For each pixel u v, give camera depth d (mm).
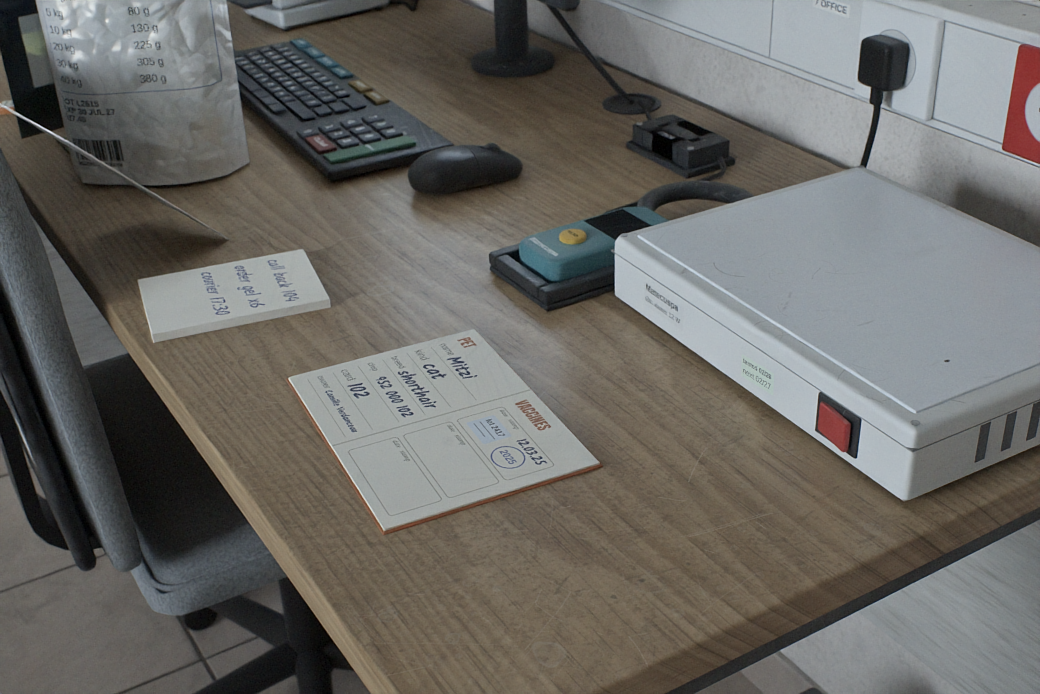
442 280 1068
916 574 825
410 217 1179
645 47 1484
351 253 1119
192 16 1189
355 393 916
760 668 1645
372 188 1240
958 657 1189
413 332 995
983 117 1018
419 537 778
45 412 1096
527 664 682
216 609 1721
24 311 1020
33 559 1954
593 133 1341
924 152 1165
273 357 971
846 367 808
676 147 1234
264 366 960
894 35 1061
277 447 867
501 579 742
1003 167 1093
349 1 1735
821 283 904
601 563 750
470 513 796
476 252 1111
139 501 1291
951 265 918
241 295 1042
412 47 1622
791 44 1183
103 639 1796
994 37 987
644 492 807
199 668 1739
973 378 789
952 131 1050
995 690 1159
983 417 773
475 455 844
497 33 1517
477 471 829
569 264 1024
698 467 828
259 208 1211
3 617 1844
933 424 757
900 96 1075
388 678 678
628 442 855
